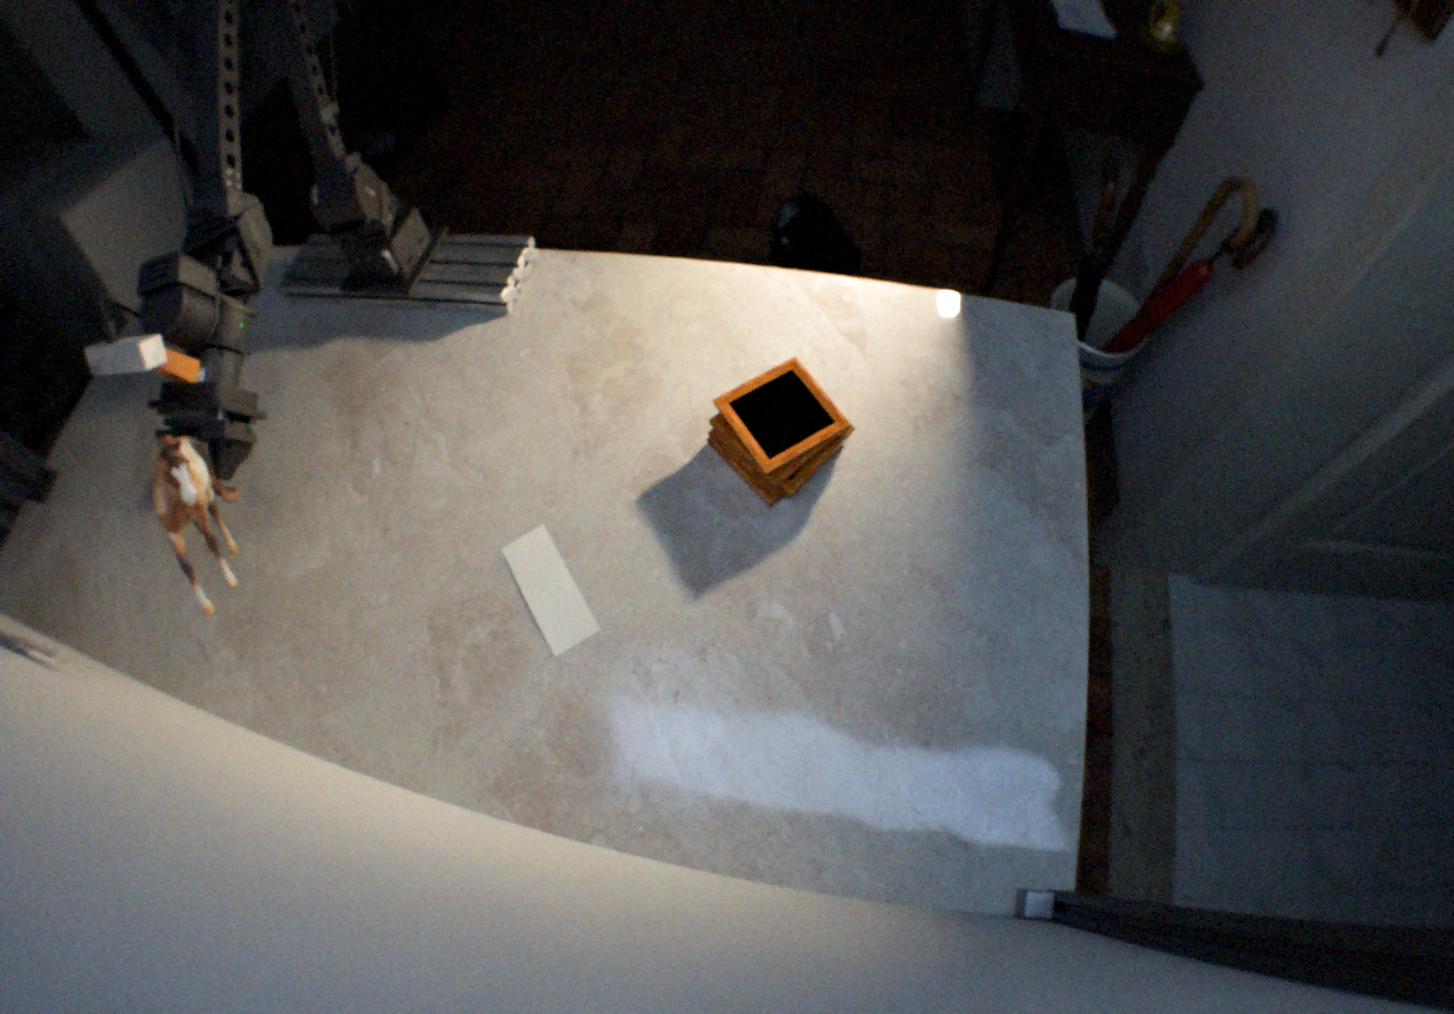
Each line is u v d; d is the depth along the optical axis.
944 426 0.833
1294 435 0.957
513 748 0.682
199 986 0.083
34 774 0.147
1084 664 0.698
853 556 0.764
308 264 0.968
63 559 0.797
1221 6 0.970
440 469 0.832
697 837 0.640
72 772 0.171
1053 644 0.710
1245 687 1.365
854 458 0.817
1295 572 1.349
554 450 0.837
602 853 0.575
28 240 1.246
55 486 0.858
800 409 0.792
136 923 0.094
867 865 0.623
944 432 0.829
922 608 0.735
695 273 0.957
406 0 3.046
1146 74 1.082
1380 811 1.204
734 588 0.753
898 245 1.968
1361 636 1.391
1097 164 1.691
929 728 0.679
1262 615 1.436
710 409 0.854
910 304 0.920
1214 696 1.363
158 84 1.413
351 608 0.754
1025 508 0.781
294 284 0.950
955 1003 0.212
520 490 0.815
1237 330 0.990
